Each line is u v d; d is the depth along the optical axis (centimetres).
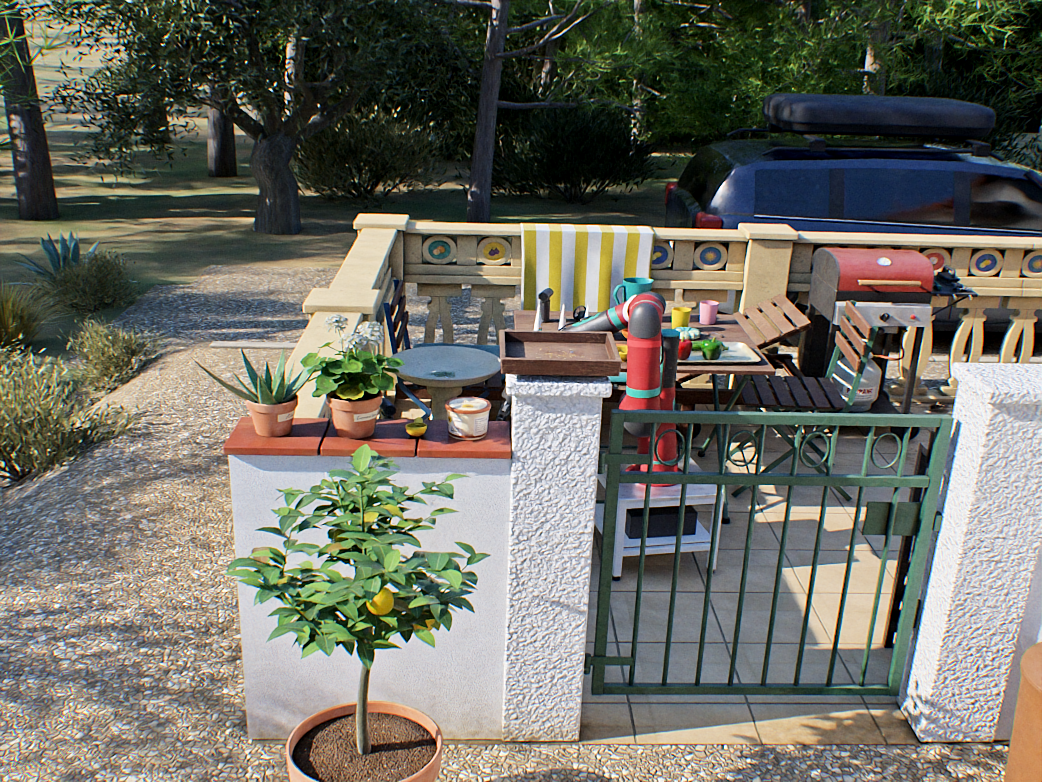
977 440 286.0
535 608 296.1
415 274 563.2
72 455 504.3
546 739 312.6
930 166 783.8
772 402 461.6
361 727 262.5
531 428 276.2
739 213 777.6
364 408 277.0
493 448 278.8
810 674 349.4
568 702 308.1
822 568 416.6
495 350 552.3
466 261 563.1
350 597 233.3
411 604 234.1
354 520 259.9
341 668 302.3
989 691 312.6
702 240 560.1
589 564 291.7
